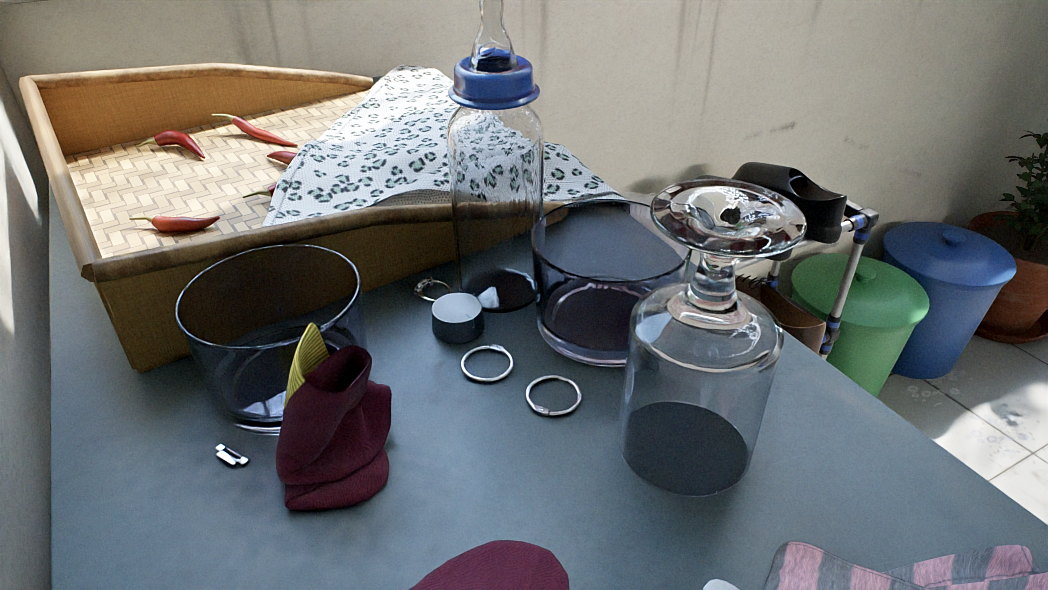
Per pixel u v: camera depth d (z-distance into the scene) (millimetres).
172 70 635
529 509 321
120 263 357
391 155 580
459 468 341
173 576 295
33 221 607
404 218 441
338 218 417
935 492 327
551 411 367
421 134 647
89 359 407
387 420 351
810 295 1395
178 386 388
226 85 670
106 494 330
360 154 588
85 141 625
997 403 1557
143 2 717
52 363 405
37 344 493
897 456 345
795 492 328
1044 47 1578
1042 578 278
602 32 999
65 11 690
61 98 599
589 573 295
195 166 603
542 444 353
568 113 1044
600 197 542
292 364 311
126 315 374
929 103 1476
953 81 1477
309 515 319
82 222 386
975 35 1430
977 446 1457
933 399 1568
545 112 1024
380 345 416
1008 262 1484
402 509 322
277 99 704
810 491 328
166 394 383
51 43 698
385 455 345
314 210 533
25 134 698
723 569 296
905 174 1575
